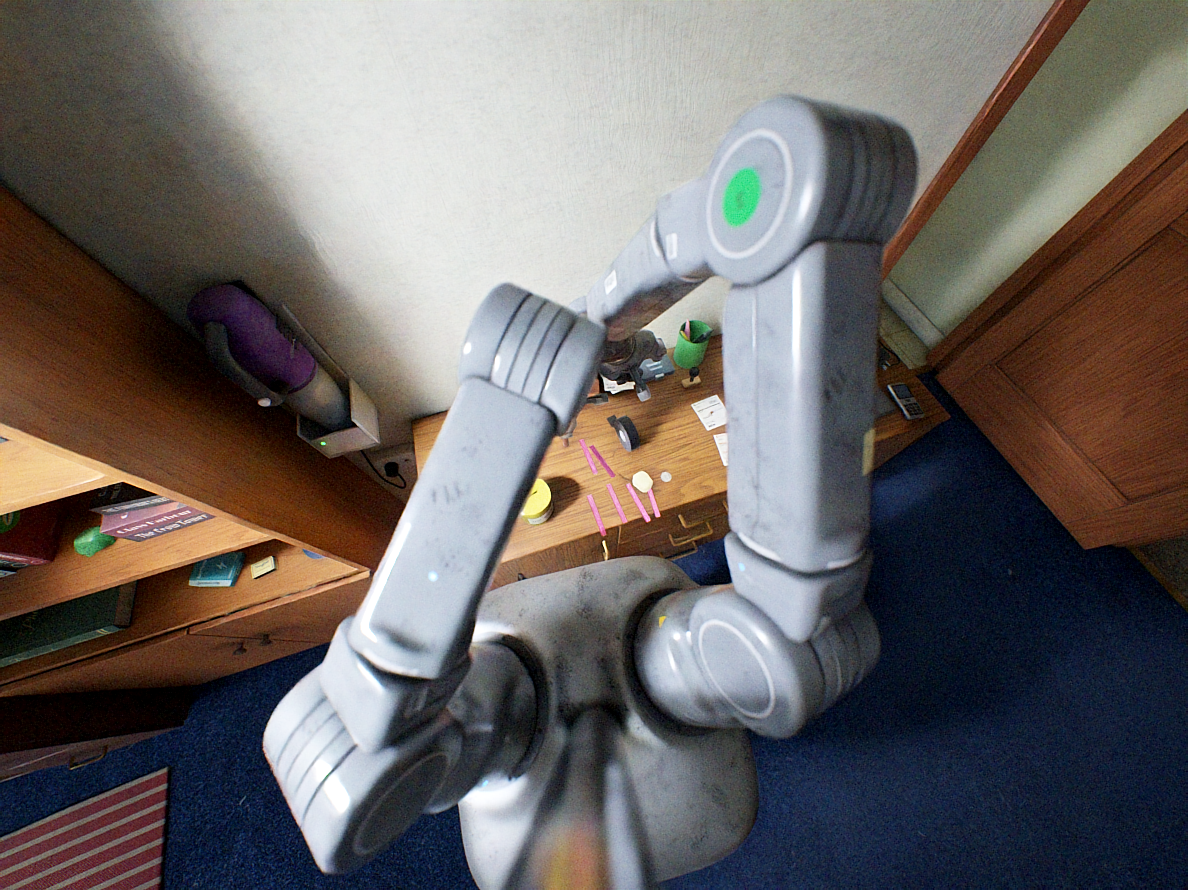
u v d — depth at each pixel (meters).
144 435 0.554
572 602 0.521
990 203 1.689
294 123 0.518
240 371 0.605
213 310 0.595
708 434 1.013
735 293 0.274
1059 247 1.460
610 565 0.562
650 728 0.437
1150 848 1.224
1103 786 1.292
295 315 0.737
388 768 0.272
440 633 0.280
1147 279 1.268
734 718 0.366
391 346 0.861
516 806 0.424
